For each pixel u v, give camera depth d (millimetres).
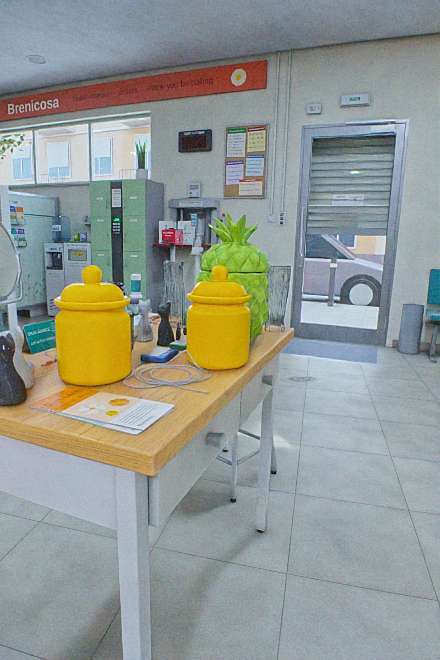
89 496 617
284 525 1507
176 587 1214
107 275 4922
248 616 1121
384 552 1375
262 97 4304
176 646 1027
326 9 3345
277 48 4085
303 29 3690
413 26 3534
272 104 4281
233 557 1342
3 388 645
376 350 4127
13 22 3638
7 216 2834
